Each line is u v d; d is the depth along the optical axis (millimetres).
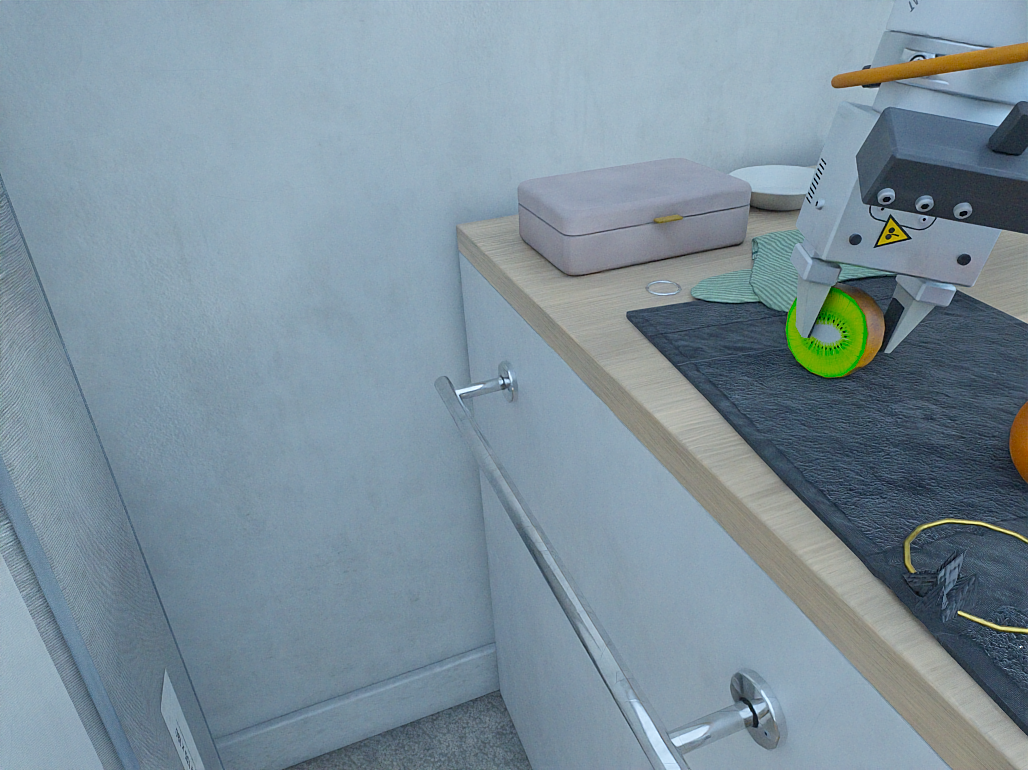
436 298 780
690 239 613
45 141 586
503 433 738
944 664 261
